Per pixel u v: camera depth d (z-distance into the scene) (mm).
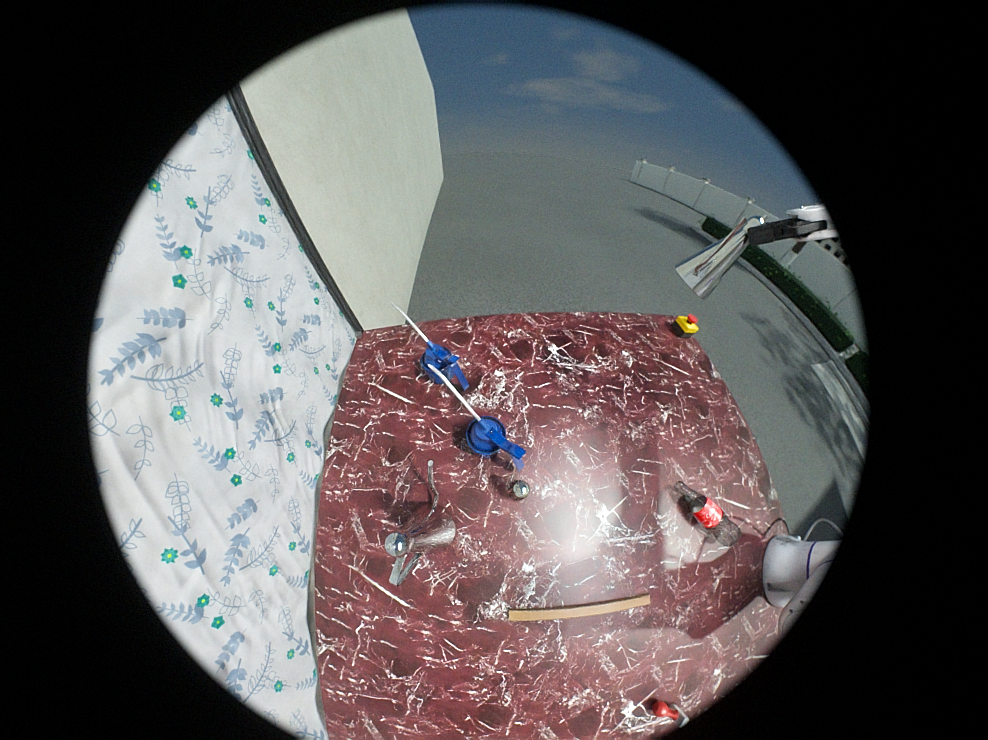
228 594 133
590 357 555
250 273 242
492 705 173
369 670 201
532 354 562
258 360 274
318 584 281
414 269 2065
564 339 591
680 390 492
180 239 111
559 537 338
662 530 320
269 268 278
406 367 550
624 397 487
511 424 461
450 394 504
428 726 145
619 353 563
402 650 230
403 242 1661
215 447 184
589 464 407
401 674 204
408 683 195
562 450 426
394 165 1286
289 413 351
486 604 281
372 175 931
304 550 298
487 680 203
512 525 355
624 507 355
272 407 307
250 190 189
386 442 444
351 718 136
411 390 513
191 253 131
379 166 1007
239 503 200
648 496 360
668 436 425
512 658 225
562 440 438
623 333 608
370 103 696
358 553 323
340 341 533
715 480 354
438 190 4856
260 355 277
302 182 434
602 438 435
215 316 187
